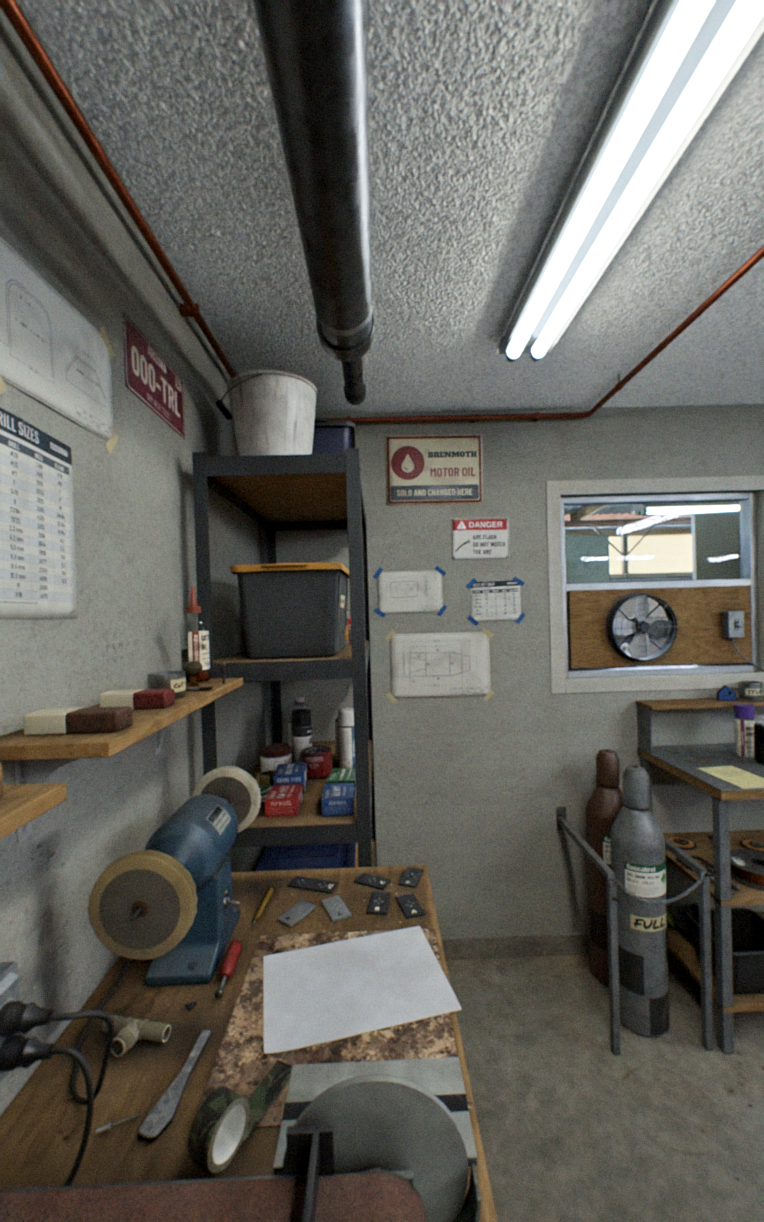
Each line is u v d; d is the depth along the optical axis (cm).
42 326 74.0
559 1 69.7
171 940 70.9
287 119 57.7
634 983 173.7
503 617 212.7
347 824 125.8
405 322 146.1
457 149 91.9
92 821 83.5
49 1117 61.3
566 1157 136.0
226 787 110.7
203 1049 70.2
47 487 74.2
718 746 210.9
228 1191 35.7
